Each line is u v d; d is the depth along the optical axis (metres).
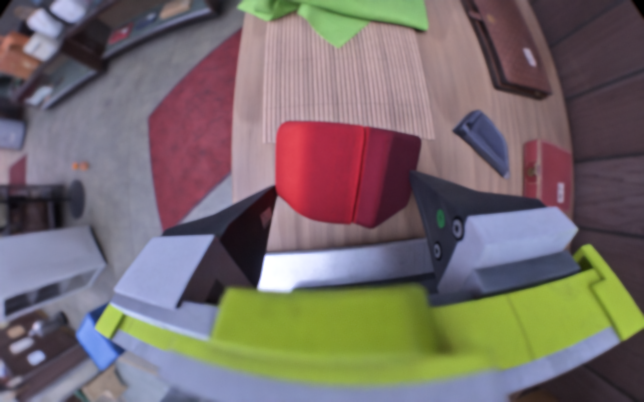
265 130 0.169
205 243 0.060
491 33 0.135
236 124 0.172
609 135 0.103
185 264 0.053
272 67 0.164
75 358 0.894
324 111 0.166
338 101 0.165
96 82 1.023
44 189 0.967
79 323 1.215
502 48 0.135
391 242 0.172
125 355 1.204
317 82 0.164
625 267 0.087
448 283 0.062
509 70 0.138
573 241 0.168
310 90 0.165
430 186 0.076
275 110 0.167
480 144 0.152
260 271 0.091
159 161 1.055
